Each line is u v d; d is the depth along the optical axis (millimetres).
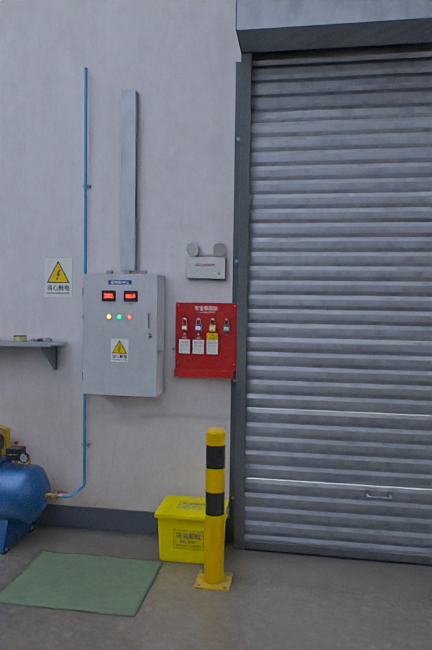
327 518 3482
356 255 3439
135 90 3617
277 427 3522
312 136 3469
